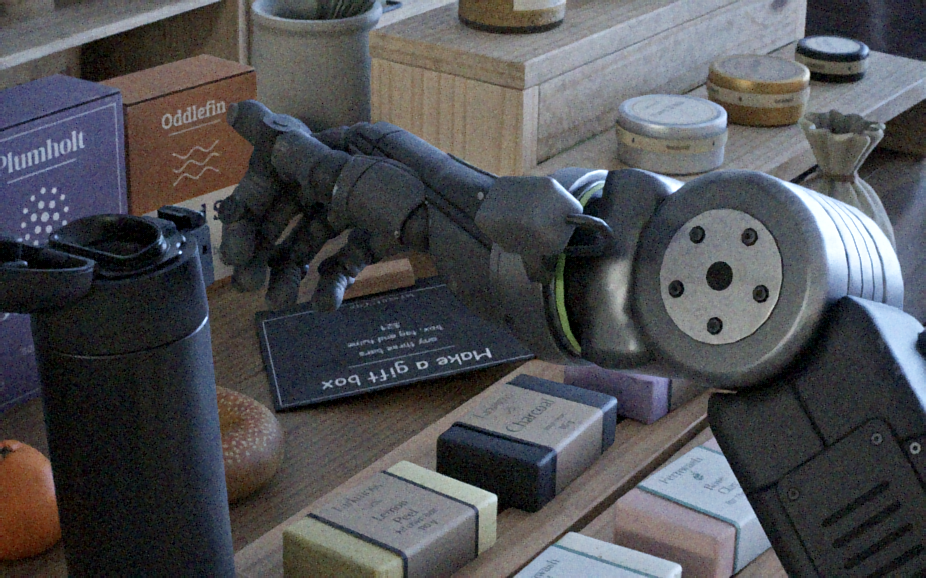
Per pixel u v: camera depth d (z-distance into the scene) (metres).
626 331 0.596
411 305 1.132
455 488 0.870
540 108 1.190
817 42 1.394
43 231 1.021
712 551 0.835
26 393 1.042
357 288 1.147
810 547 0.554
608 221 0.603
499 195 0.557
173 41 3.324
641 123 1.182
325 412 1.042
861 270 0.578
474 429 0.924
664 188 0.597
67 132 1.015
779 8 1.440
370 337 1.102
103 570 0.715
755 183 0.568
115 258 0.677
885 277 0.593
